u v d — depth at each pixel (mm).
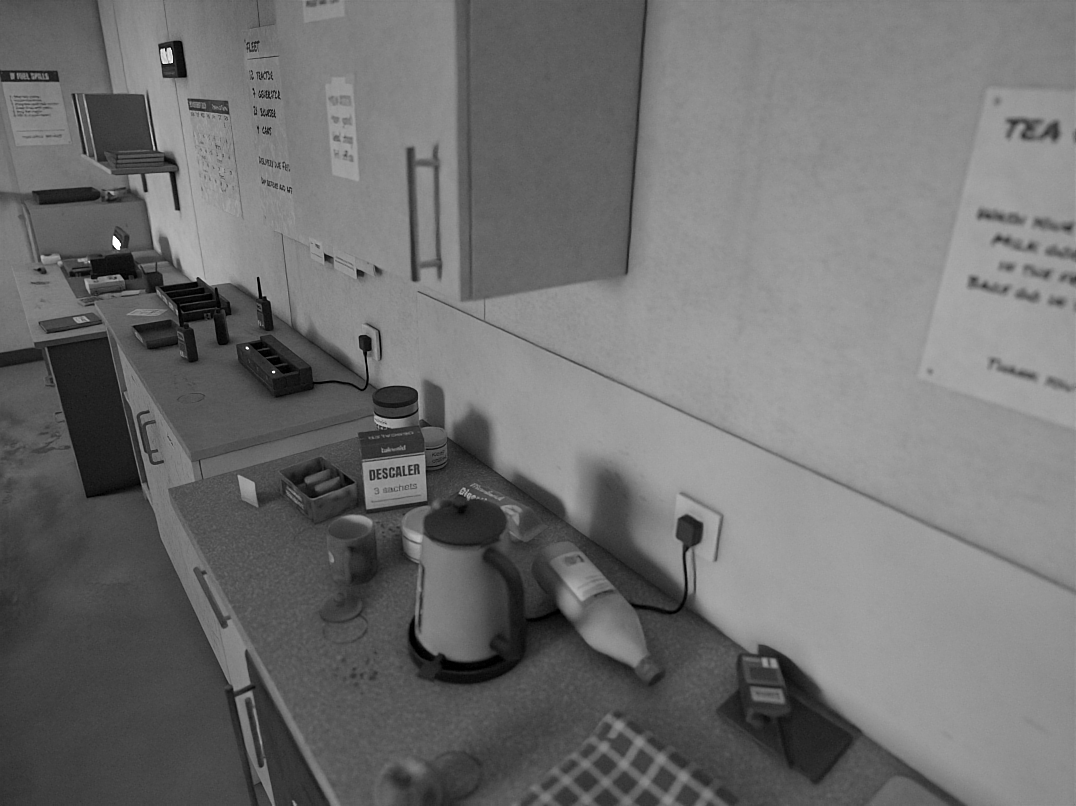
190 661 2211
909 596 832
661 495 1141
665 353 1071
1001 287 683
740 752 898
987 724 787
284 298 2475
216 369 2088
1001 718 773
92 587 2520
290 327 2466
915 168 724
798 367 891
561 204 972
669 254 1020
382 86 959
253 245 2632
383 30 923
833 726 926
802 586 956
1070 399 657
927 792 842
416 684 990
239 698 1616
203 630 2340
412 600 1154
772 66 825
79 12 4086
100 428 3008
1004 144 653
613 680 1006
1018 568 725
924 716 850
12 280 4325
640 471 1168
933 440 774
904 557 826
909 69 706
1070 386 655
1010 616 742
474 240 906
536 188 938
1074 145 609
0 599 2441
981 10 643
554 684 997
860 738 920
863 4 726
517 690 985
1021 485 711
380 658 1034
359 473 1529
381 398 1570
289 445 1778
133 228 4222
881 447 825
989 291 693
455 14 791
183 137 3127
